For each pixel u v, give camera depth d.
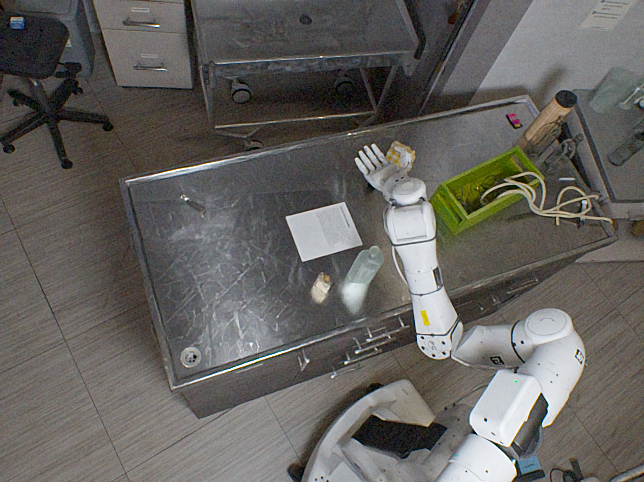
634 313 2.610
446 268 1.515
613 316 2.580
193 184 1.491
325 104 2.855
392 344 2.107
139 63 2.423
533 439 0.879
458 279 1.506
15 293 2.118
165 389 2.058
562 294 2.584
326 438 1.780
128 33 2.265
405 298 1.450
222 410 2.041
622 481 1.348
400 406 1.818
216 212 1.464
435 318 1.145
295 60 1.933
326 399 2.153
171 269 1.368
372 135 1.687
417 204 1.122
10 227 2.236
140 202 1.436
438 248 1.540
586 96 2.082
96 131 2.523
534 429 0.845
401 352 2.301
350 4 2.227
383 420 1.644
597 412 2.339
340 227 1.511
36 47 1.969
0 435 1.886
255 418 2.070
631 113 2.086
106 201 2.370
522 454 0.838
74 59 2.521
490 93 2.077
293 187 1.545
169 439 1.981
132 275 2.239
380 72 2.846
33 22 2.029
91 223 2.310
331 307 1.399
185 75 2.537
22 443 1.887
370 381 2.219
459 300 1.694
